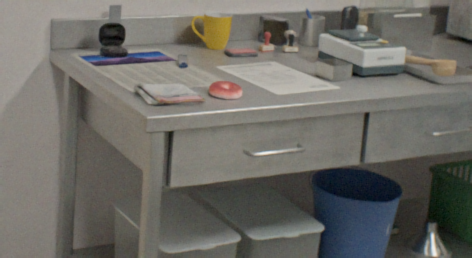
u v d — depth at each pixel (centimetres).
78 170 279.5
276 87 237.2
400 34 287.2
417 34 290.3
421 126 245.3
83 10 269.1
